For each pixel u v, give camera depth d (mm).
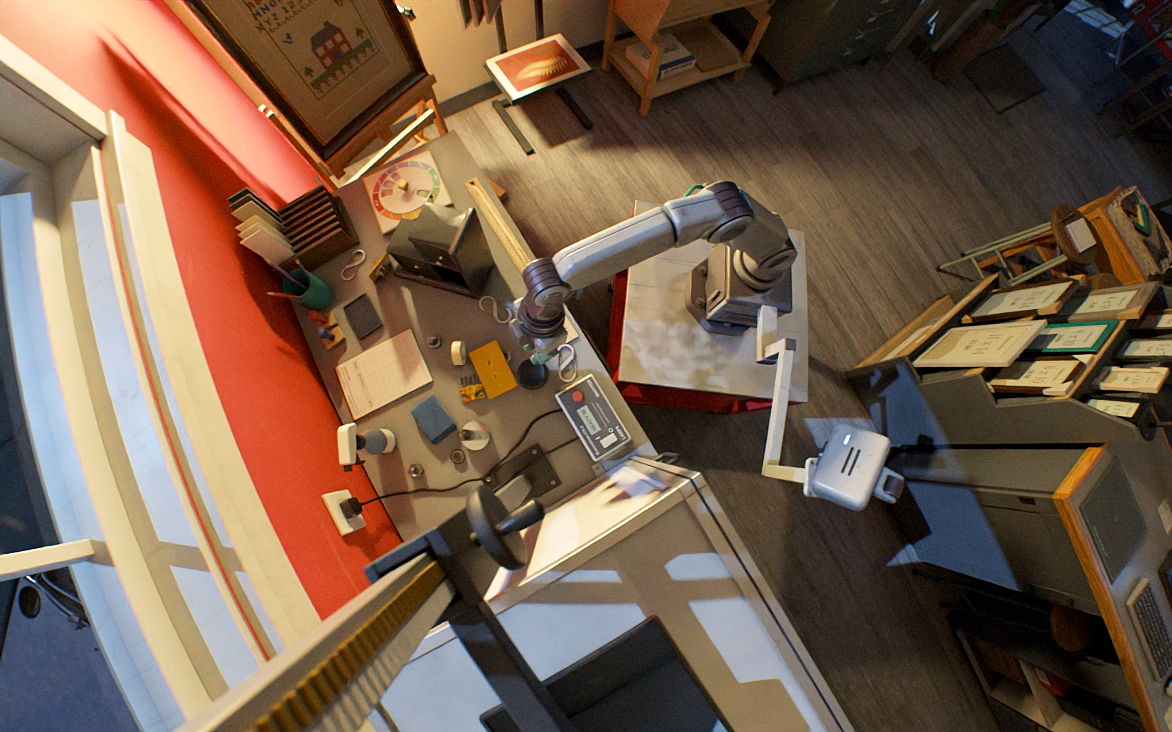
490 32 1560
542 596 396
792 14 1657
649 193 1884
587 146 1906
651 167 1913
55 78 371
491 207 945
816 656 1573
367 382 850
